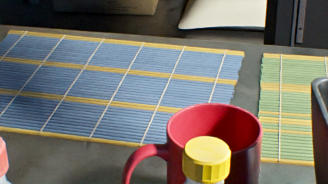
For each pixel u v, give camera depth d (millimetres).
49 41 952
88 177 691
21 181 687
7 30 987
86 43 943
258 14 1897
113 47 934
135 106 801
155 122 774
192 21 1939
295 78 856
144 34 1929
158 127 763
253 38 1902
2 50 927
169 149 583
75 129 761
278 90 832
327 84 516
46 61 899
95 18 2024
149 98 818
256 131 600
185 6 2094
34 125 769
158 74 869
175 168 581
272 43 1311
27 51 925
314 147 521
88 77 861
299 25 1269
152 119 780
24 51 925
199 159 467
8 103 809
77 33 977
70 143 743
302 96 819
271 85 841
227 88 837
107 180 687
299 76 860
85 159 718
